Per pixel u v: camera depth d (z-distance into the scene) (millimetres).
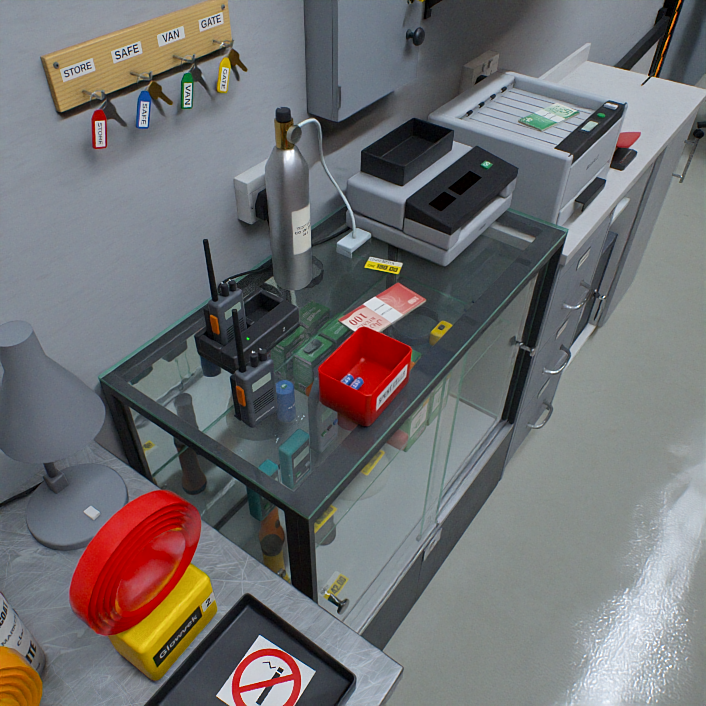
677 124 2057
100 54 877
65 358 1061
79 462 1102
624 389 2478
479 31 1737
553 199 1502
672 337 2691
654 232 3244
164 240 1130
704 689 1712
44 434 797
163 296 1185
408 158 1405
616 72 2356
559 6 2103
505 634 1809
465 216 1290
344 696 815
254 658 871
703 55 4381
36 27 807
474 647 1782
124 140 979
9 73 804
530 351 1622
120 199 1018
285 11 1136
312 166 1387
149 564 748
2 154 838
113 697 839
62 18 828
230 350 1089
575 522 2064
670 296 2883
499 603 1872
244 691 842
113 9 878
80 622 908
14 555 979
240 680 851
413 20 1328
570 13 2204
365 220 1379
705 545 2012
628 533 2038
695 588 1911
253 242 1332
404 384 1086
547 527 2050
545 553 1986
